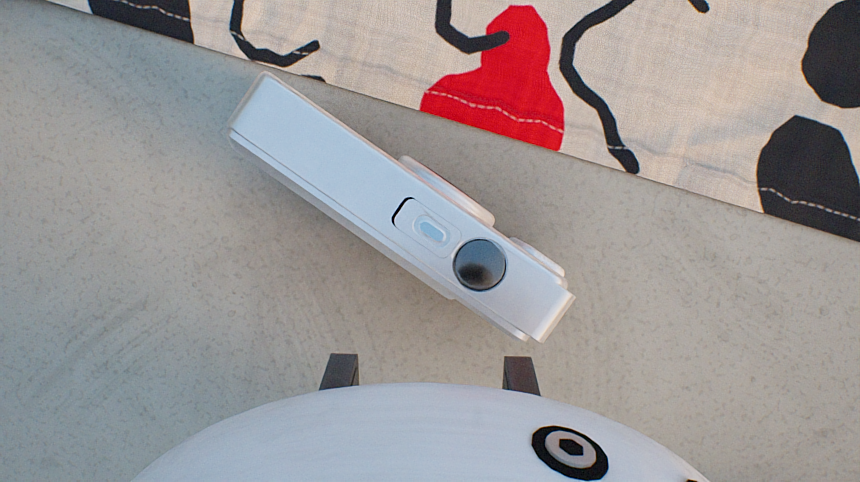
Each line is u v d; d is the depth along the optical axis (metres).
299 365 0.201
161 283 0.202
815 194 0.193
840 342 0.196
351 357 0.089
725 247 0.196
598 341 0.198
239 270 0.201
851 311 0.196
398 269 0.199
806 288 0.196
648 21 0.192
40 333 0.203
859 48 0.191
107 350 0.203
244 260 0.200
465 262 0.137
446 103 0.195
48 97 0.200
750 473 0.199
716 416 0.199
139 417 0.204
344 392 0.059
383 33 0.195
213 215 0.200
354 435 0.050
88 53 0.199
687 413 0.199
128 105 0.199
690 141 0.194
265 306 0.201
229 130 0.140
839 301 0.196
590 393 0.199
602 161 0.195
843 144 0.192
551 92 0.194
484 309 0.139
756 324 0.197
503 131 0.195
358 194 0.138
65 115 0.200
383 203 0.138
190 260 0.201
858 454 0.198
